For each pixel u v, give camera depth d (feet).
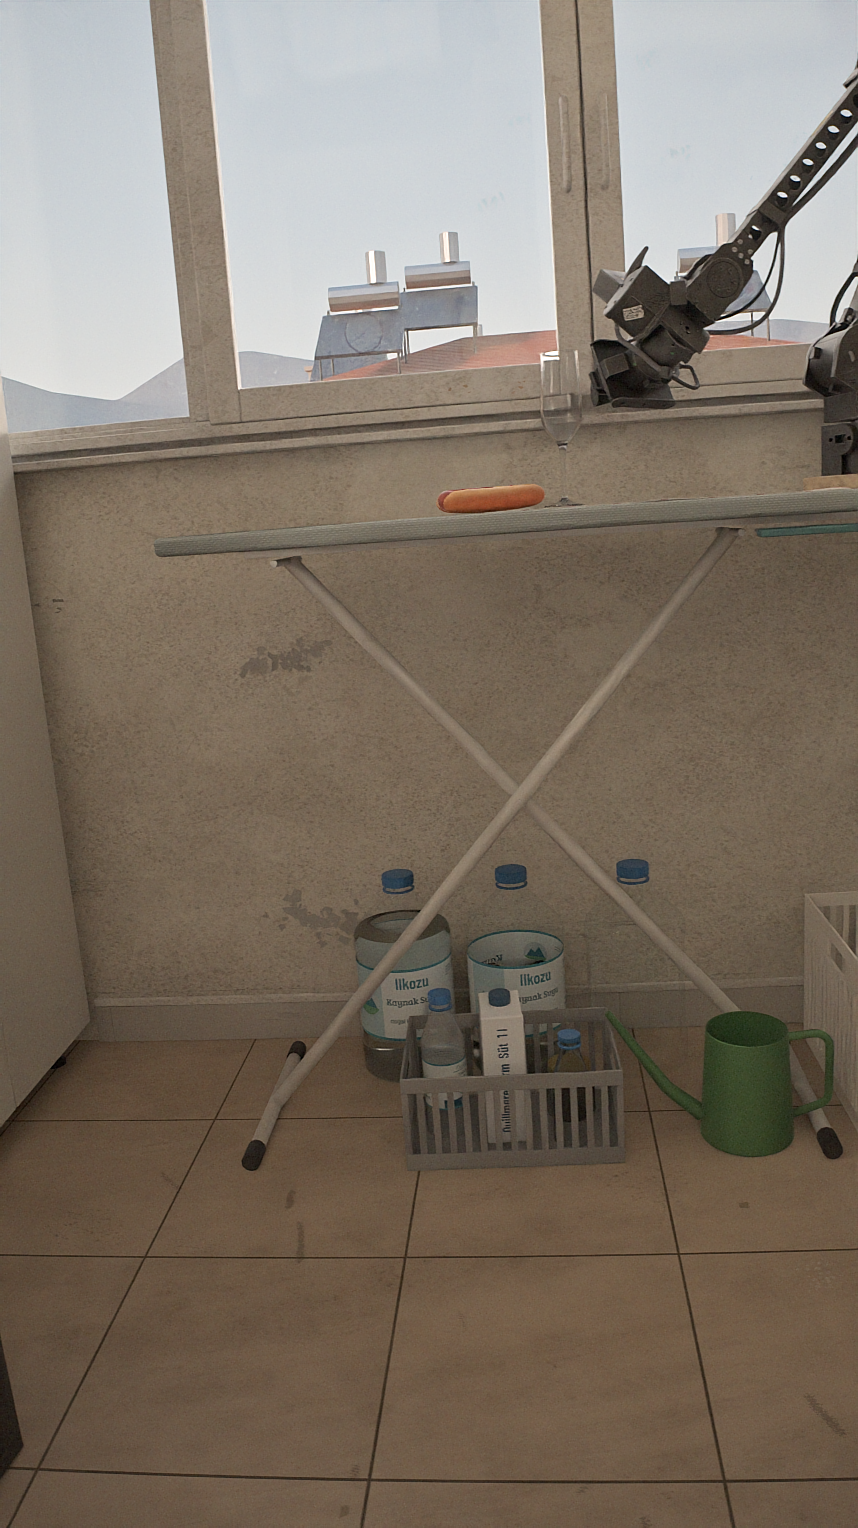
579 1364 3.750
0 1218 4.815
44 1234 4.683
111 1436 3.563
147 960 6.403
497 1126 4.918
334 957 6.299
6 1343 4.026
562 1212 4.605
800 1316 3.887
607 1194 4.705
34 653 5.857
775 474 5.550
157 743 6.123
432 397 5.609
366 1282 4.255
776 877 5.984
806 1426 3.402
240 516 5.823
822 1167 4.766
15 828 5.540
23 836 5.622
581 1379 3.682
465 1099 4.898
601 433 5.582
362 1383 3.735
